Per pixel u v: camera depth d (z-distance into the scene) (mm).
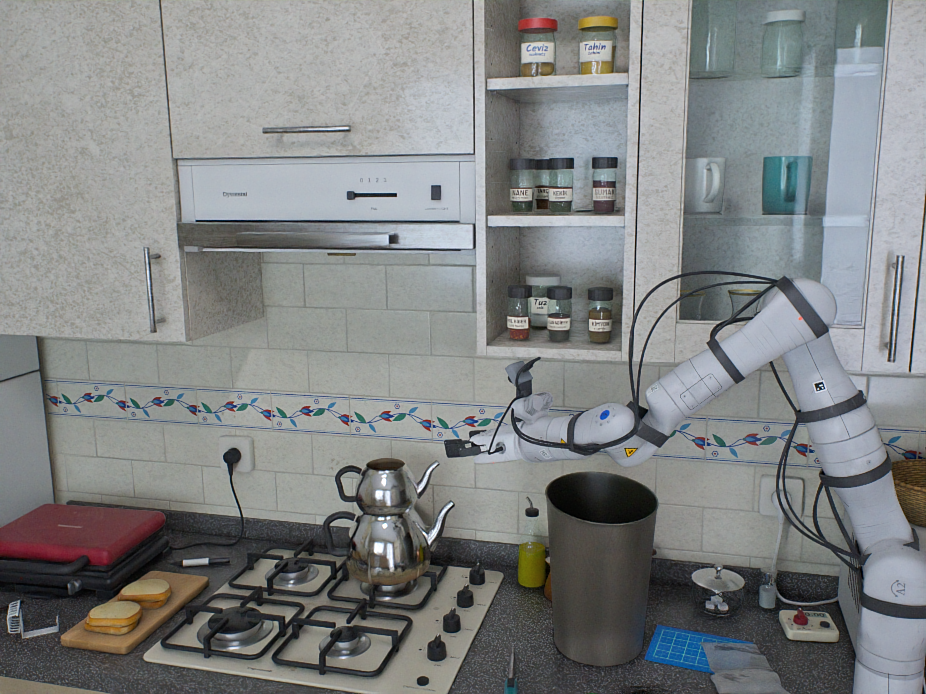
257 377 2094
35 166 1755
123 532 1926
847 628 1714
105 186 1722
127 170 1703
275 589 1852
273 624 1739
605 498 1735
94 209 1739
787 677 1551
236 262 1922
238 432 2138
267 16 1568
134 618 1699
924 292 1377
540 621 1752
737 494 1848
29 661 1634
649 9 1400
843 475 1264
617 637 1569
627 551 1507
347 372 2029
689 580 1895
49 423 2281
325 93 1568
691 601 1827
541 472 1953
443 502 2031
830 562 1825
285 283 2026
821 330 1223
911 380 1715
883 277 1388
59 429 2277
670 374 1293
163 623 1761
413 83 1523
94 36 1665
